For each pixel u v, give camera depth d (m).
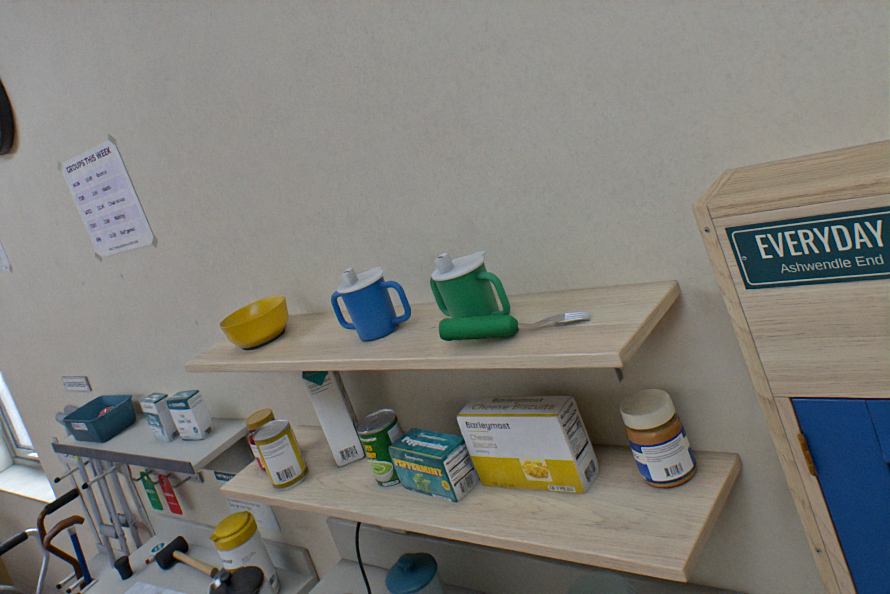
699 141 0.990
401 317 1.286
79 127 1.998
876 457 0.840
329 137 1.421
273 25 1.424
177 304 1.956
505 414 1.179
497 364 1.047
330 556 1.859
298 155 1.490
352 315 1.300
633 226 1.086
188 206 1.787
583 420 1.247
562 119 1.105
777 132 0.927
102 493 2.564
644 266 1.094
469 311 1.143
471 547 1.494
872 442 0.838
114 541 2.741
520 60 1.119
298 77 1.424
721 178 0.949
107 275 2.151
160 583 2.148
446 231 1.310
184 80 1.649
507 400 1.222
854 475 0.861
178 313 1.966
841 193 0.782
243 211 1.658
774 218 0.831
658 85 1.002
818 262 0.814
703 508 1.005
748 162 0.960
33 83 2.083
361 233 1.445
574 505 1.110
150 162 1.833
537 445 1.151
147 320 2.083
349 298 1.289
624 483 1.116
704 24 0.943
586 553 1.008
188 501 2.262
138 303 2.086
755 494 1.092
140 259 2.006
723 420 1.089
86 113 1.953
